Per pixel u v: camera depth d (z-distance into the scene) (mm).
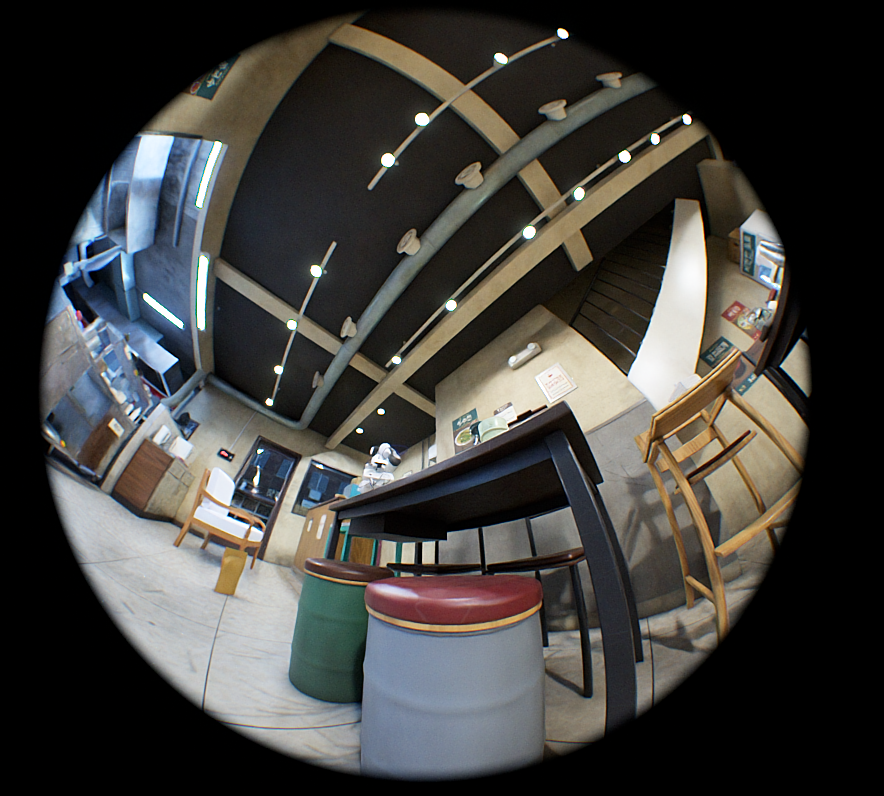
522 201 1325
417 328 2353
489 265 1800
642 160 568
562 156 936
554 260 1680
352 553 1631
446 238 1464
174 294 1573
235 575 687
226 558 692
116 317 1103
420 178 1254
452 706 76
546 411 328
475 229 1562
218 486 1408
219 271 1594
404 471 4049
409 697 92
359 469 4363
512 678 101
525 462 350
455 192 1334
